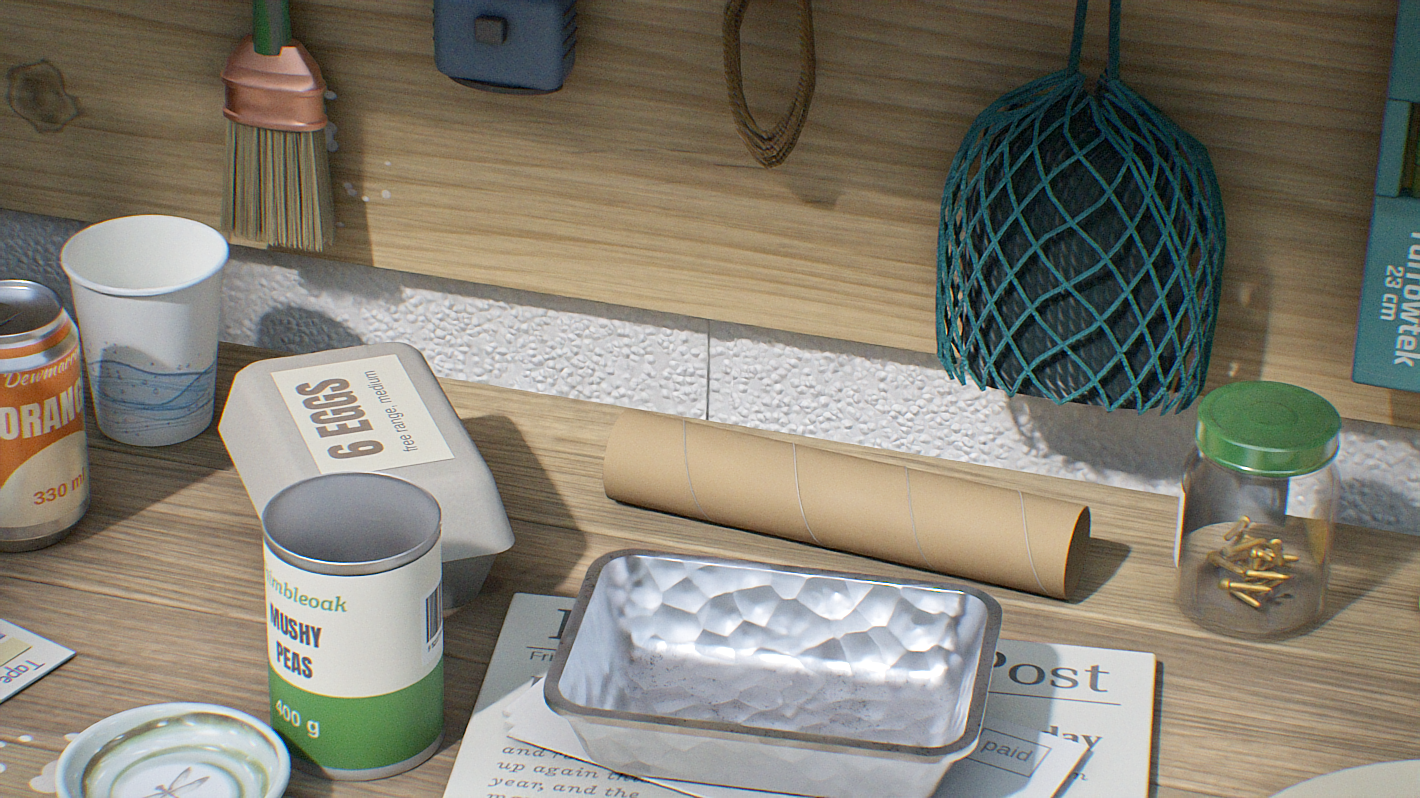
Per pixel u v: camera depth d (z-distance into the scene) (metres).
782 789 1.504
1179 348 1.665
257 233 1.803
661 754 1.501
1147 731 1.567
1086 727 1.569
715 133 1.742
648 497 1.715
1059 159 1.642
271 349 1.861
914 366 1.791
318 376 1.692
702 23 1.716
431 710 1.544
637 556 1.591
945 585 1.575
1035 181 1.650
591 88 1.749
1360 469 1.750
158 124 1.828
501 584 1.673
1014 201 1.650
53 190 1.865
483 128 1.776
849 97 1.713
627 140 1.757
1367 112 1.644
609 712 1.486
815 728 1.551
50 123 1.846
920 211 1.731
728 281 1.779
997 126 1.645
